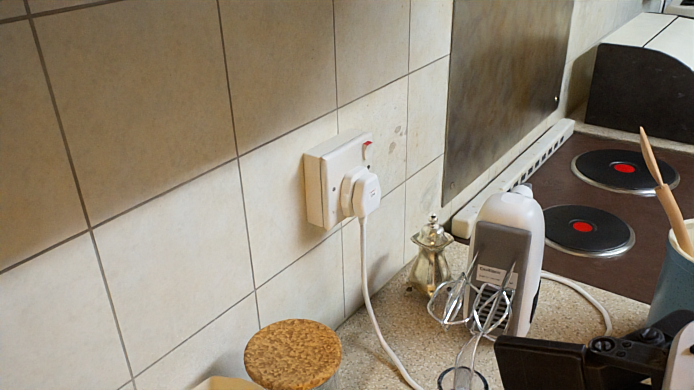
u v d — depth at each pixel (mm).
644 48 1212
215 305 562
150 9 420
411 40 725
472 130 948
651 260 882
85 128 404
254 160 552
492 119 1007
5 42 348
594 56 1465
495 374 682
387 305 799
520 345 262
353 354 718
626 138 1270
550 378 259
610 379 249
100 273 446
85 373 460
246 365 520
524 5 985
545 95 1213
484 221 660
